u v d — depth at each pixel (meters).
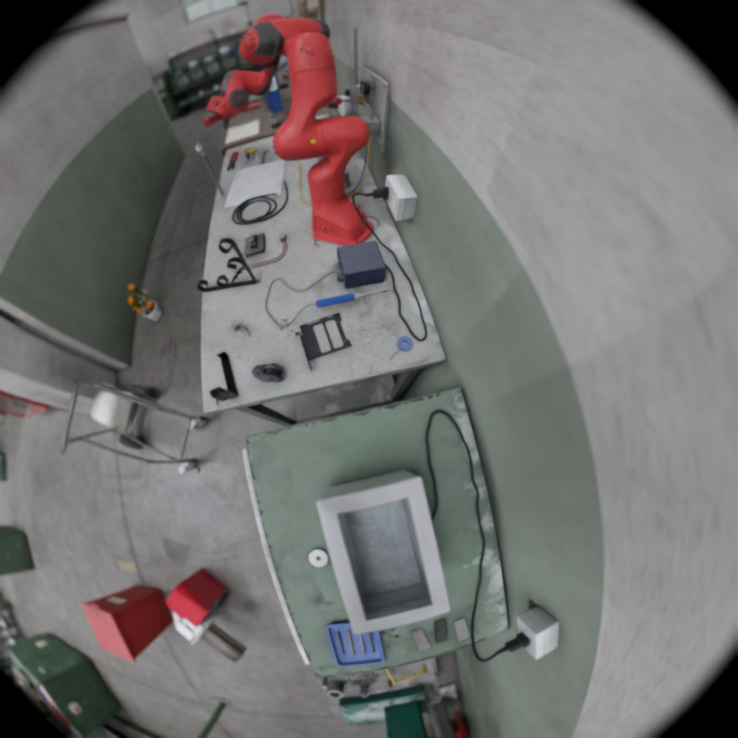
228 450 1.495
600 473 0.238
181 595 0.957
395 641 0.460
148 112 1.394
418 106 0.397
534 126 0.186
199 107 3.303
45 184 0.550
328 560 0.524
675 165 0.062
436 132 0.390
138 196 1.655
